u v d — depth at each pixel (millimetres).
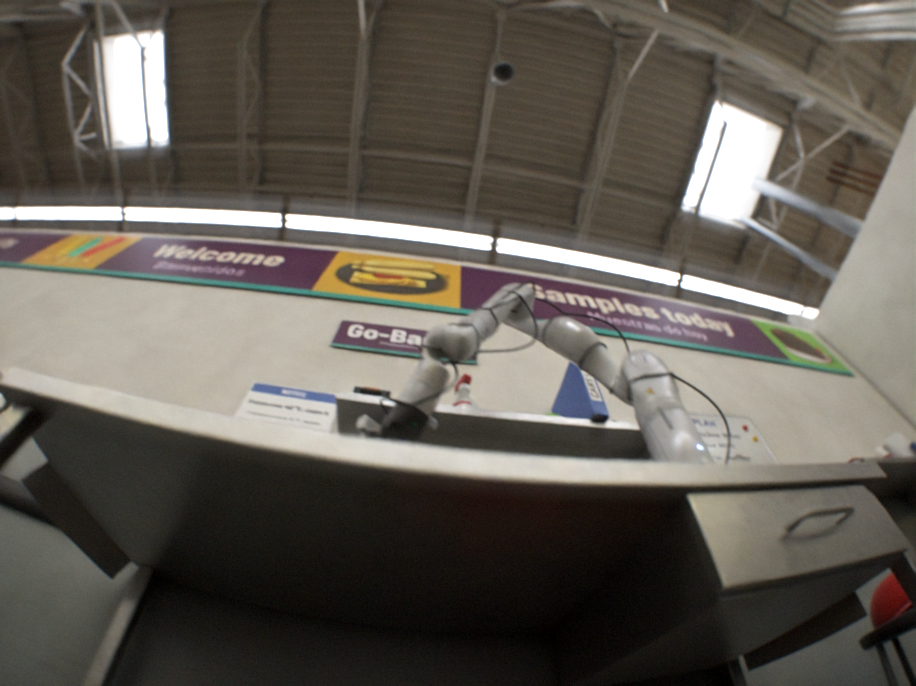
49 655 501
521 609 683
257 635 694
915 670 615
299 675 645
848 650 706
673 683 692
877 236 2111
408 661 714
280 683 622
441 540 511
